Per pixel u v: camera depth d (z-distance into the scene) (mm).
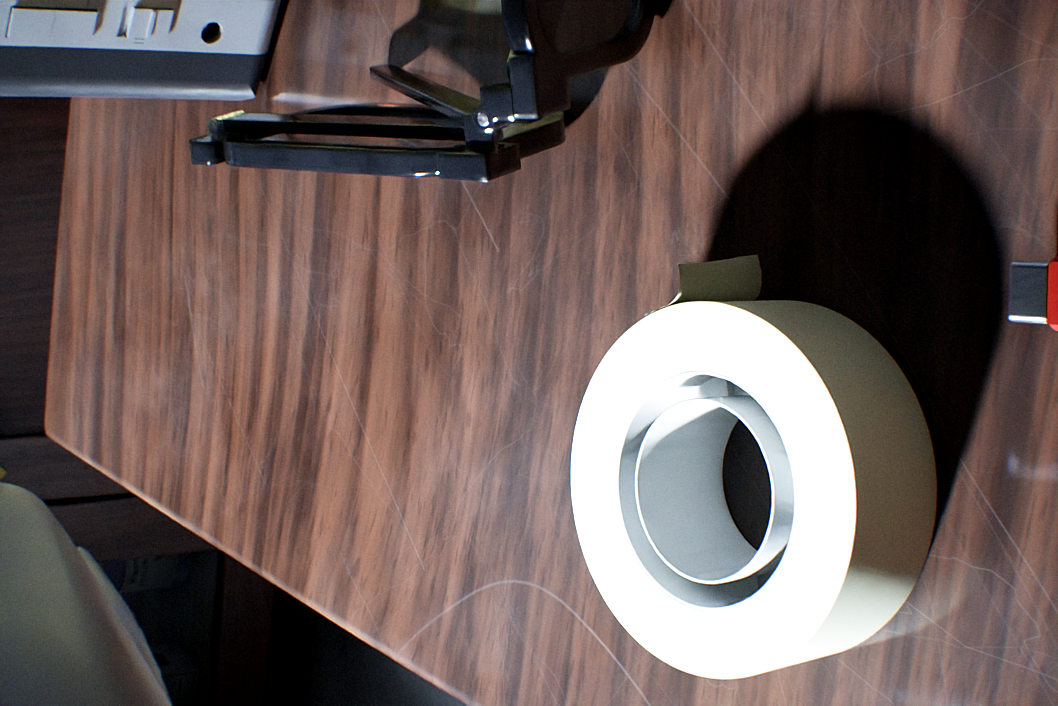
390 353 317
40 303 1348
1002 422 212
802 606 216
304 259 339
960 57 214
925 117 219
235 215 359
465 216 297
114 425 409
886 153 225
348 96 324
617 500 242
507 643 293
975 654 216
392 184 314
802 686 240
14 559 102
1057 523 206
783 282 241
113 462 410
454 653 305
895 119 223
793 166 238
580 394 276
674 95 256
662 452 241
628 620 241
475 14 293
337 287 330
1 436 1353
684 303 230
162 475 390
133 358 399
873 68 226
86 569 107
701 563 237
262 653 1588
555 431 281
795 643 217
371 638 326
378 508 322
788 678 242
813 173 235
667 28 256
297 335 342
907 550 218
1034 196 207
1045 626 208
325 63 330
